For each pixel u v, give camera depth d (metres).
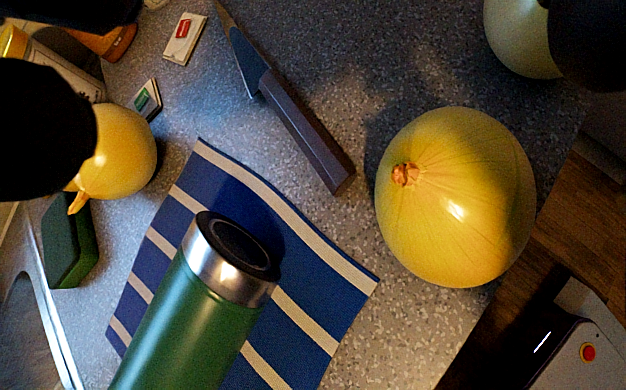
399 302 0.179
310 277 0.204
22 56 0.253
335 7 0.252
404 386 0.167
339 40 0.242
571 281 0.694
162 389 0.147
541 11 0.125
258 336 0.207
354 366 0.180
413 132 0.128
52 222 0.293
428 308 0.172
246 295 0.154
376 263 0.190
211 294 0.147
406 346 0.172
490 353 0.833
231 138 0.261
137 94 0.323
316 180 0.220
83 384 0.264
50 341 0.295
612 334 0.595
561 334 0.594
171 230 0.262
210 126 0.275
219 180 0.254
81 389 0.260
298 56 0.255
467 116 0.120
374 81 0.221
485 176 0.103
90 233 0.299
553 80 0.173
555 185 0.866
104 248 0.294
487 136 0.110
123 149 0.228
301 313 0.200
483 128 0.113
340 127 0.223
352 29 0.240
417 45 0.215
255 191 0.237
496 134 0.111
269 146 0.244
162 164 0.288
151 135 0.263
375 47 0.228
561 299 0.691
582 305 0.643
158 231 0.268
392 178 0.106
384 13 0.232
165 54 0.321
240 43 0.271
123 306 0.263
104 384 0.253
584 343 0.549
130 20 0.062
